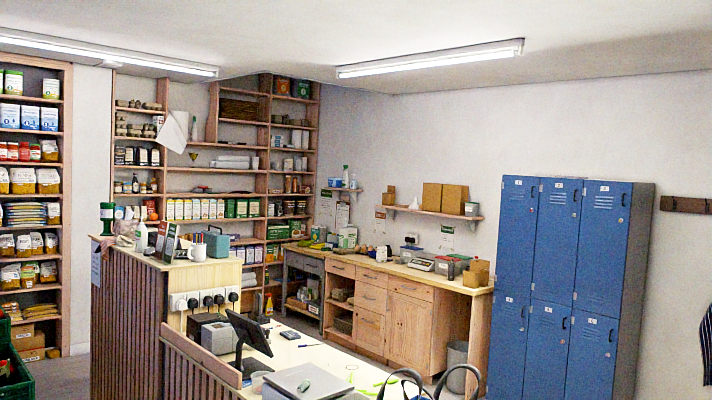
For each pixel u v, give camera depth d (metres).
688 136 3.256
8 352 2.697
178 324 2.690
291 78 5.972
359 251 5.137
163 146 4.810
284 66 3.891
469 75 3.847
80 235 4.369
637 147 3.480
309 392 1.832
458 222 4.574
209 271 2.784
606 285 3.219
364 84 4.568
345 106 5.665
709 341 3.132
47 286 4.248
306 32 2.819
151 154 4.731
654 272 3.411
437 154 4.738
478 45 2.870
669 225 3.342
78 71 4.241
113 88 4.431
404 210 4.793
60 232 4.313
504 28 2.524
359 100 5.499
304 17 2.524
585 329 3.319
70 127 4.227
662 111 3.364
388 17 2.446
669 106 3.333
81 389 3.797
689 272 3.261
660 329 3.388
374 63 3.476
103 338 3.339
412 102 4.952
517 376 3.681
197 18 2.645
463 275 3.926
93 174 4.395
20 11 2.677
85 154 4.337
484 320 3.963
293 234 5.932
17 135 4.169
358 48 3.145
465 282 3.910
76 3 2.479
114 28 2.953
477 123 4.416
